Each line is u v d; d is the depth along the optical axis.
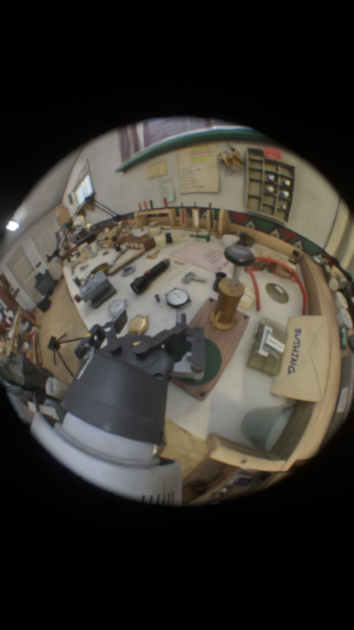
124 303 0.239
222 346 0.168
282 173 0.118
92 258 0.465
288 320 0.188
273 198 0.233
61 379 0.865
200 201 0.428
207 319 0.197
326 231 0.155
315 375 0.084
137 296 0.260
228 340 0.172
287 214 0.243
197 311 0.223
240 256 0.095
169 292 0.257
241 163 0.168
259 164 0.141
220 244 0.390
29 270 1.403
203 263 0.314
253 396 0.127
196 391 0.134
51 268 2.116
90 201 0.461
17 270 0.945
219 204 0.395
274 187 0.192
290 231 0.287
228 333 0.179
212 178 0.298
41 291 1.781
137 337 0.122
